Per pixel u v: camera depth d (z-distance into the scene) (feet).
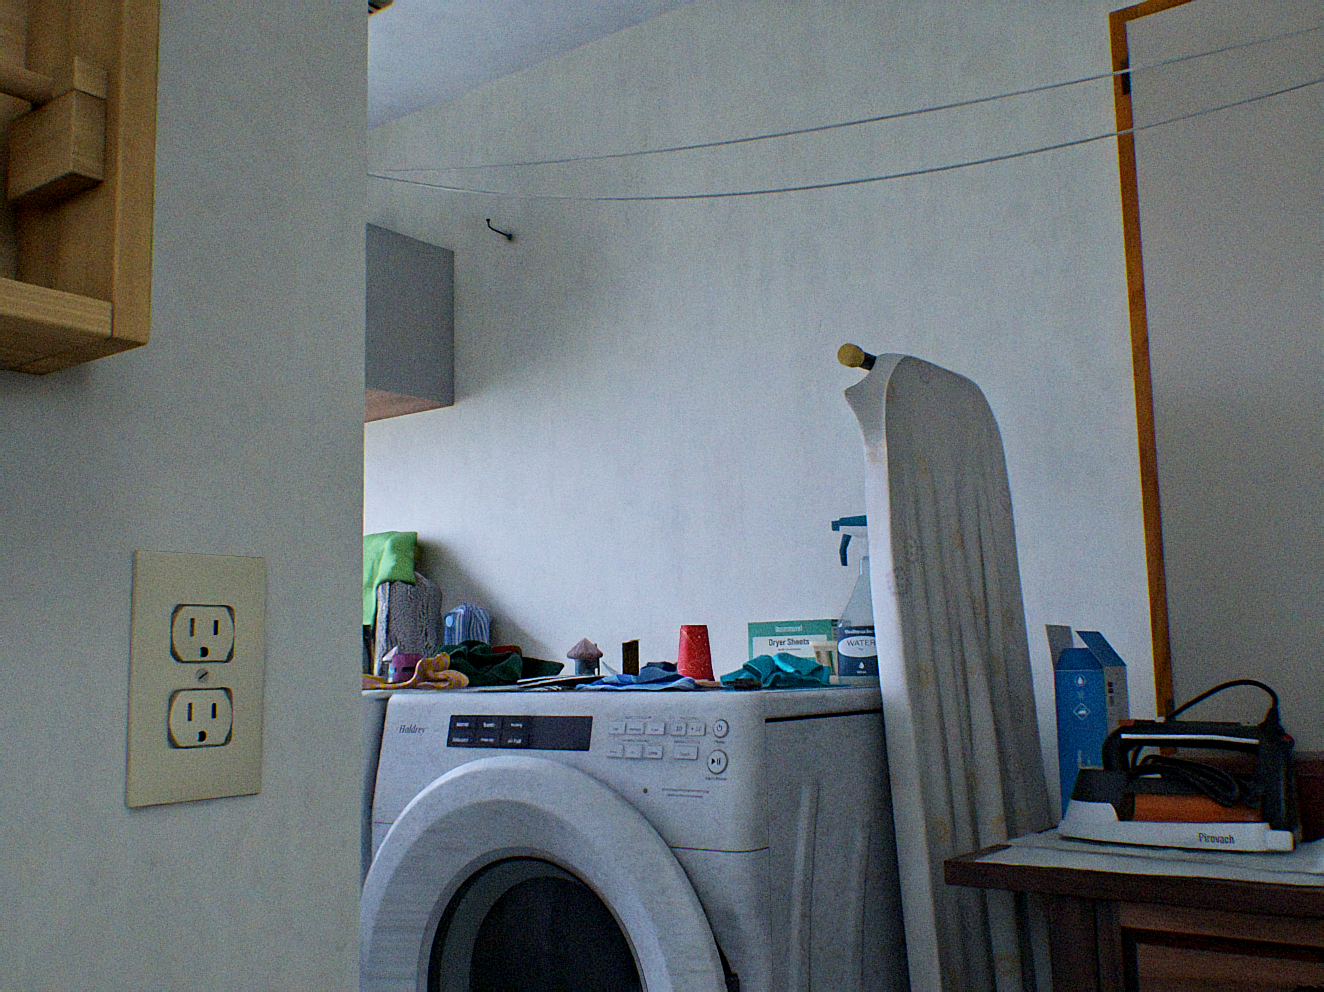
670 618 8.889
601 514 9.345
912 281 8.006
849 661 6.476
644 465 9.148
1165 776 5.552
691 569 8.820
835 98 8.466
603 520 9.329
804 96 8.614
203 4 2.120
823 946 5.491
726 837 5.136
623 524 9.214
